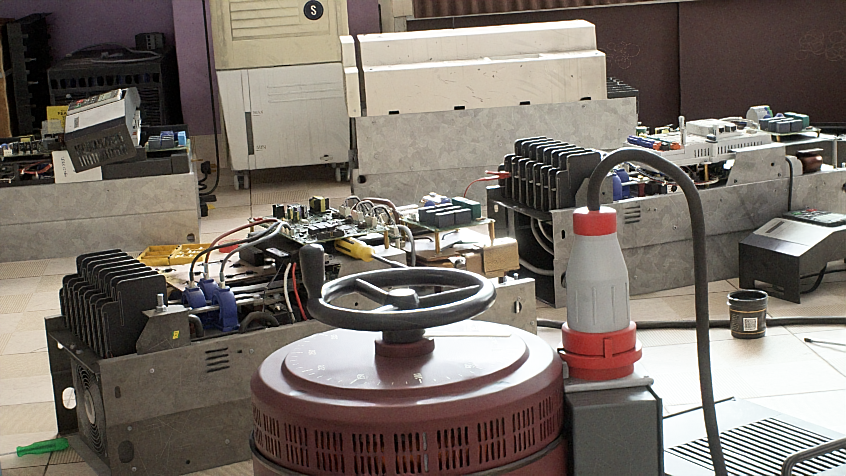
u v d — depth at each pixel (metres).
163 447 2.225
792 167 3.109
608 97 3.914
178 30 4.606
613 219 1.575
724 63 4.329
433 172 3.912
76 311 2.334
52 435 2.446
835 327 2.758
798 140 3.190
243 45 4.211
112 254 2.376
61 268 3.546
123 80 4.548
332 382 1.508
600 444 1.549
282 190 4.296
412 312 1.495
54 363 2.436
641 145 3.150
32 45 4.845
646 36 4.309
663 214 3.024
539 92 3.890
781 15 4.318
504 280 2.466
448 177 3.919
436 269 1.651
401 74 3.851
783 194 3.120
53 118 4.547
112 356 2.210
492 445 1.495
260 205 4.112
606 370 1.587
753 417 1.942
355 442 1.482
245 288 2.349
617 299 1.579
